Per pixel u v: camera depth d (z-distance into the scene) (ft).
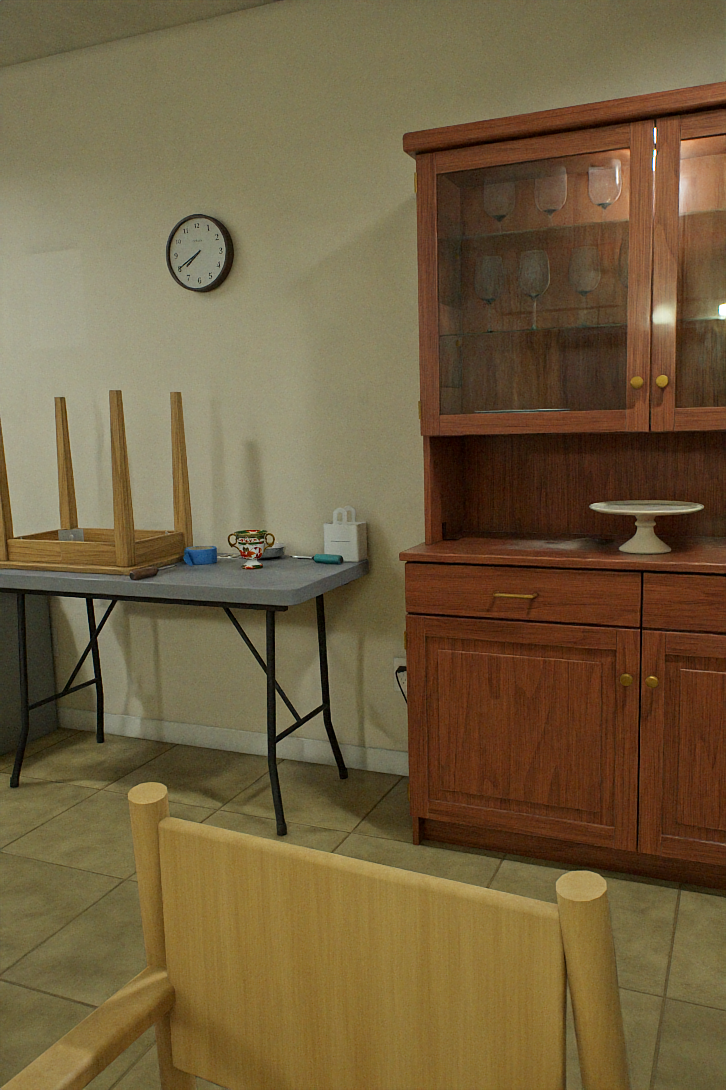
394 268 9.117
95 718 11.505
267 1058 2.282
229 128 9.623
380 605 9.714
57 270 10.783
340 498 9.723
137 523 10.844
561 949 1.872
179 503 9.917
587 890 1.824
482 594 7.584
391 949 2.061
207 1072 2.387
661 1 7.820
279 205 9.520
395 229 9.055
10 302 11.136
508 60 8.394
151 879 2.389
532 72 8.325
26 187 10.791
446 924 1.984
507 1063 1.962
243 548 9.041
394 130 8.916
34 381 11.162
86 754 10.770
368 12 8.852
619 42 7.998
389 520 9.531
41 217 10.766
